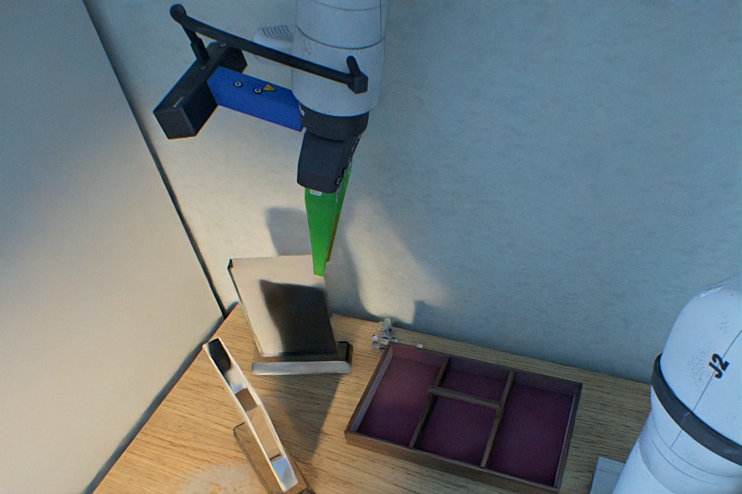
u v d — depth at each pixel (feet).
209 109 1.598
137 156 2.362
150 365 2.740
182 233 2.724
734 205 1.705
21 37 1.816
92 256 2.274
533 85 1.669
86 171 2.155
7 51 1.787
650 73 1.529
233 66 1.698
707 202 1.730
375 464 2.206
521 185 1.930
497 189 1.978
